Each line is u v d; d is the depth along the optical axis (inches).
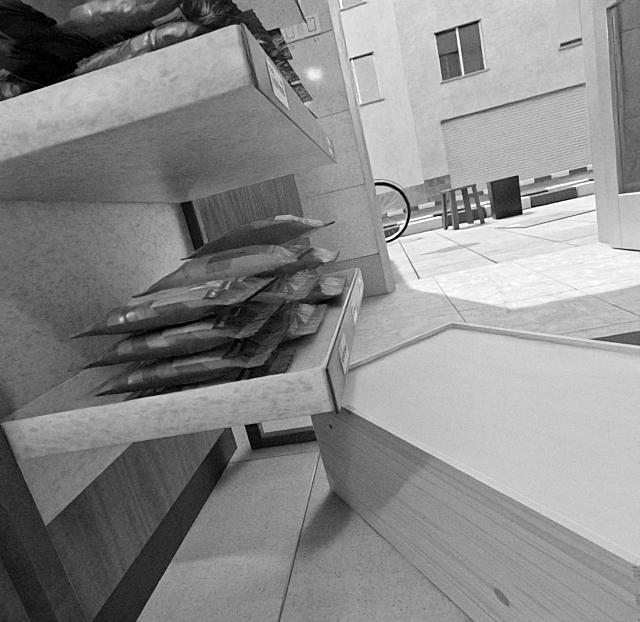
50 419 13.44
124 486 20.59
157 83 10.47
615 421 15.84
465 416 18.76
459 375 23.03
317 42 75.00
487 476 14.57
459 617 17.68
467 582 16.63
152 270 25.68
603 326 43.71
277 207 69.95
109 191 19.47
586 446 14.86
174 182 21.33
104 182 17.22
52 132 11.10
